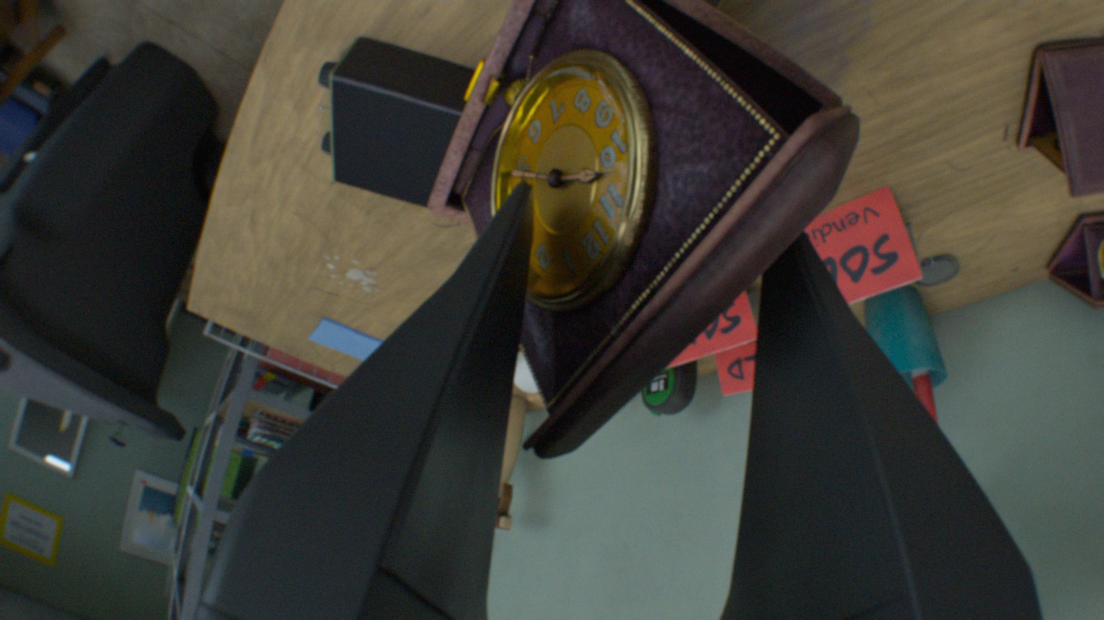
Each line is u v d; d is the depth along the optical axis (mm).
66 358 779
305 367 1414
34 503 1635
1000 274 383
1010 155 264
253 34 1126
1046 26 179
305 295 546
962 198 309
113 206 961
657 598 543
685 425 639
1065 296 360
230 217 411
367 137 263
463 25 239
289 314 604
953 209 321
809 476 68
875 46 222
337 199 379
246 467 2868
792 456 75
